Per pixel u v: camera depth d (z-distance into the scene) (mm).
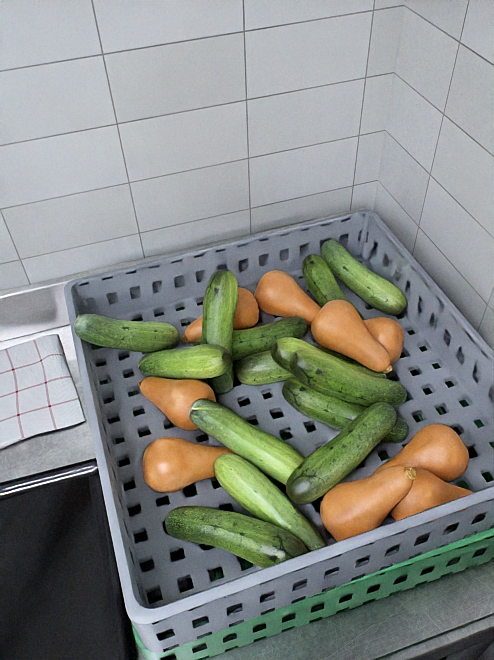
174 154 932
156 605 633
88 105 838
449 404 797
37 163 873
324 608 689
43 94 808
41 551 787
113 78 823
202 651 667
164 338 840
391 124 1001
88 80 814
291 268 983
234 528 630
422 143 925
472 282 889
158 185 962
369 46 908
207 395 755
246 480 670
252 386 830
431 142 901
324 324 779
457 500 607
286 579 577
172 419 751
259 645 703
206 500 714
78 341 779
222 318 792
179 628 573
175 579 651
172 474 678
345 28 877
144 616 541
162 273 899
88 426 926
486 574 750
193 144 931
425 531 614
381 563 639
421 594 736
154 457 686
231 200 1027
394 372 851
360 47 905
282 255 972
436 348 856
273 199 1054
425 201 959
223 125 924
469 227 862
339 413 749
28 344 1035
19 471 876
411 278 873
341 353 797
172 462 680
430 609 724
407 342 875
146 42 803
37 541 797
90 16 760
